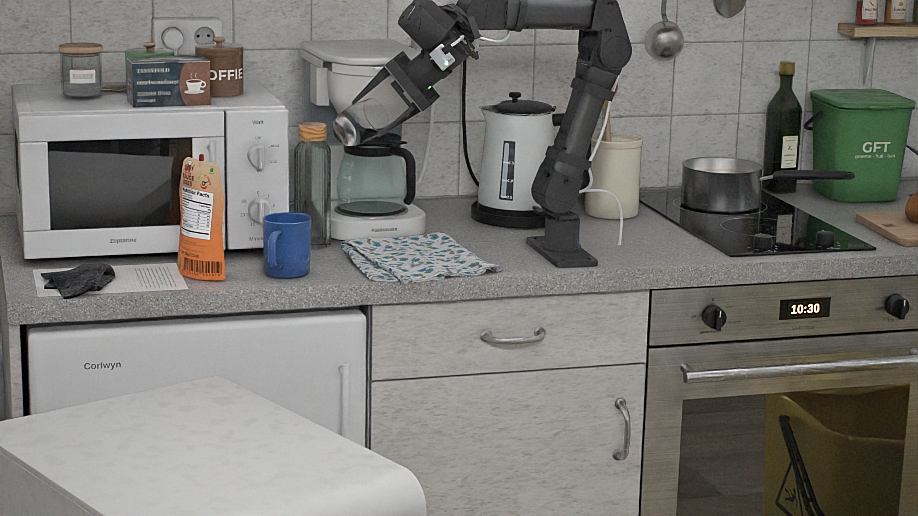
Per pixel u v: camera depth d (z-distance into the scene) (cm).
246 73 342.3
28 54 330.4
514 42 355.4
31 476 220.8
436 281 299.9
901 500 339.1
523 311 307.8
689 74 367.3
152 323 290.6
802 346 324.8
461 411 309.3
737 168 361.6
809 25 371.9
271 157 307.9
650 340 316.1
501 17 300.1
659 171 370.9
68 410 240.3
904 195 371.6
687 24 364.4
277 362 295.9
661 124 368.4
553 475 317.3
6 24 328.0
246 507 209.6
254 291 291.7
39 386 285.9
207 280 296.0
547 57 358.0
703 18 365.1
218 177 292.2
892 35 369.1
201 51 314.7
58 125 296.7
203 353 292.0
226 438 231.5
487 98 356.8
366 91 301.0
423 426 308.1
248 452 226.8
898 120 359.6
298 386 297.9
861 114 357.4
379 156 322.1
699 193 350.2
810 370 319.4
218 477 218.4
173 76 305.1
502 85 356.9
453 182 359.2
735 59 369.3
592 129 311.6
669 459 323.1
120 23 333.5
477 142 358.5
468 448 311.5
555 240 314.7
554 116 337.5
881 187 363.5
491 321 306.7
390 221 322.7
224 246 309.6
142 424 235.8
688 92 368.3
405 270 302.1
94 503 209.7
